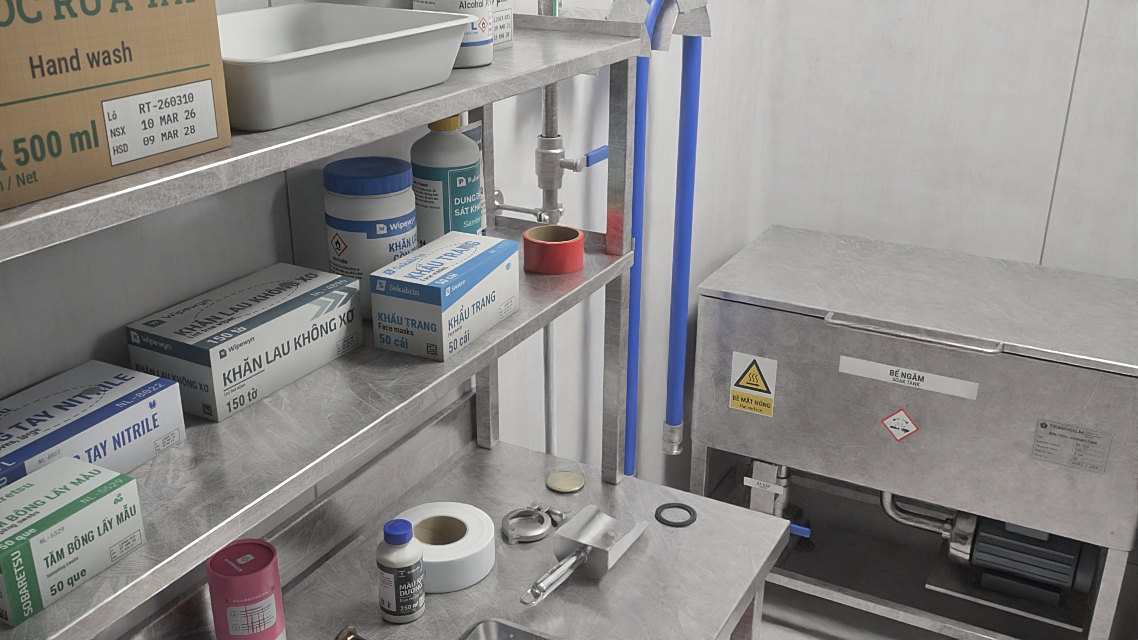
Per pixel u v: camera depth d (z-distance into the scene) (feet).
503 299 4.654
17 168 2.533
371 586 5.121
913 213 9.709
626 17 6.049
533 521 5.634
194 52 2.929
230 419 3.837
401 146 5.291
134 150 2.815
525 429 7.020
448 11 4.222
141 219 3.991
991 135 9.183
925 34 9.162
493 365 6.151
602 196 7.379
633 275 7.163
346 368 4.230
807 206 10.151
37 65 2.530
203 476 3.480
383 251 4.553
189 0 2.882
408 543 4.795
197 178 2.895
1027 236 9.317
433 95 3.821
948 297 8.370
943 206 9.565
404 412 3.973
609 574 5.218
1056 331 7.769
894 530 10.791
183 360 3.792
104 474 3.074
